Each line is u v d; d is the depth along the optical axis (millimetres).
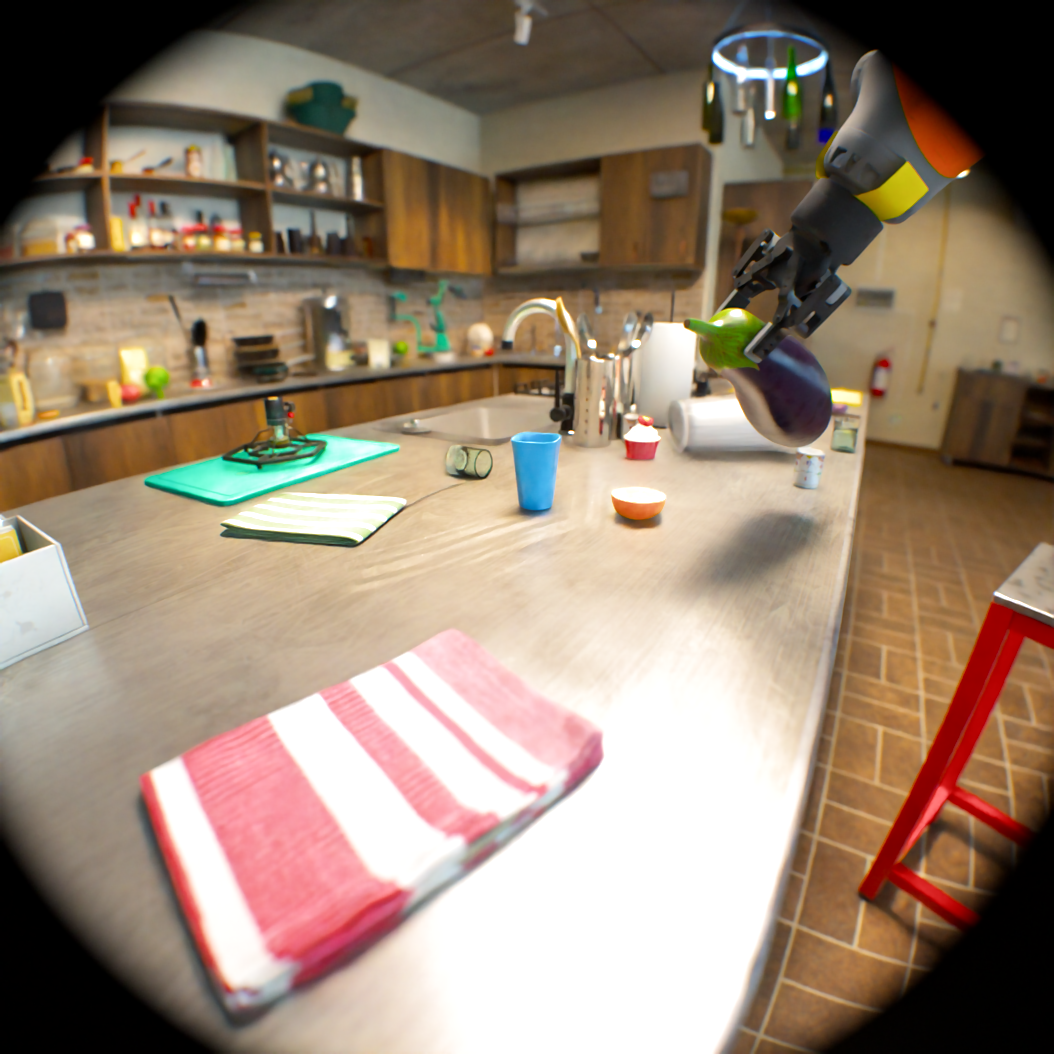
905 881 944
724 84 3020
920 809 904
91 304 2172
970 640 1960
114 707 350
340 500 745
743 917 222
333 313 2883
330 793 278
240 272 2737
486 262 3909
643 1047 173
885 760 1421
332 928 200
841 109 3291
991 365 4329
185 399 2123
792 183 3066
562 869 250
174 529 671
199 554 597
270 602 495
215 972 180
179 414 2139
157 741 322
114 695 362
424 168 3202
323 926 201
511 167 3925
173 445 2141
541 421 1470
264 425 2481
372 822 263
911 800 919
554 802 288
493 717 337
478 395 3791
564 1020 185
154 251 2094
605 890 239
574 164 3432
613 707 361
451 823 255
